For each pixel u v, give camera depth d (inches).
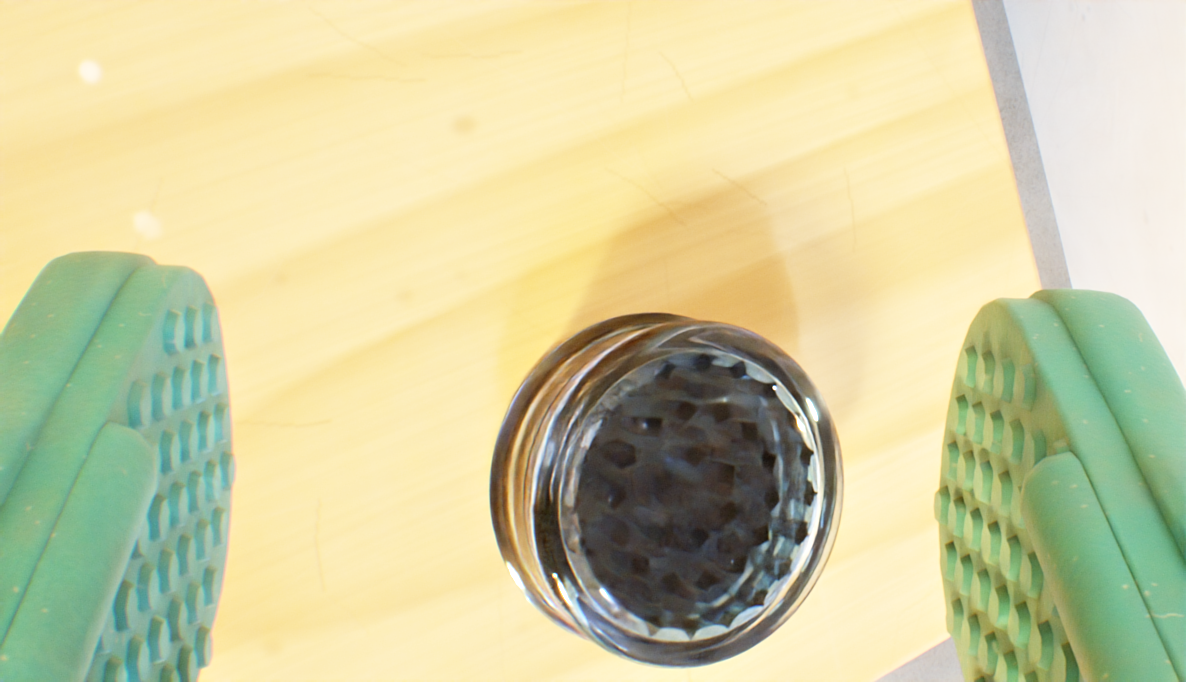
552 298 9.91
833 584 11.30
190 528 3.66
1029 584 3.53
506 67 9.65
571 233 9.98
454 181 9.48
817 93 11.05
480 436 9.65
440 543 9.51
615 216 10.16
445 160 9.44
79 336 3.15
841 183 11.20
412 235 9.34
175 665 3.48
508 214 9.71
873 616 11.52
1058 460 3.32
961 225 11.87
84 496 2.72
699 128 10.50
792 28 10.90
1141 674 2.71
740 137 10.69
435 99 9.38
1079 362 3.67
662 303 10.39
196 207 8.53
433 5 9.34
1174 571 2.96
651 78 10.27
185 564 3.54
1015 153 57.21
